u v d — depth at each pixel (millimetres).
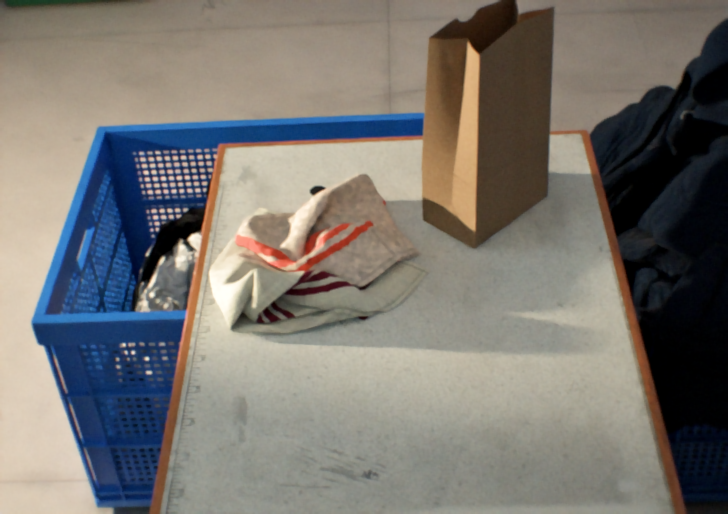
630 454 1181
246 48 3434
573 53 3302
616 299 1366
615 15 3465
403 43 3402
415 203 1536
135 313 1785
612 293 1375
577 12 3493
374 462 1193
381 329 1349
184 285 1958
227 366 1316
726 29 1623
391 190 1562
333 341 1338
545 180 1509
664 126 1796
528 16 1363
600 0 3546
